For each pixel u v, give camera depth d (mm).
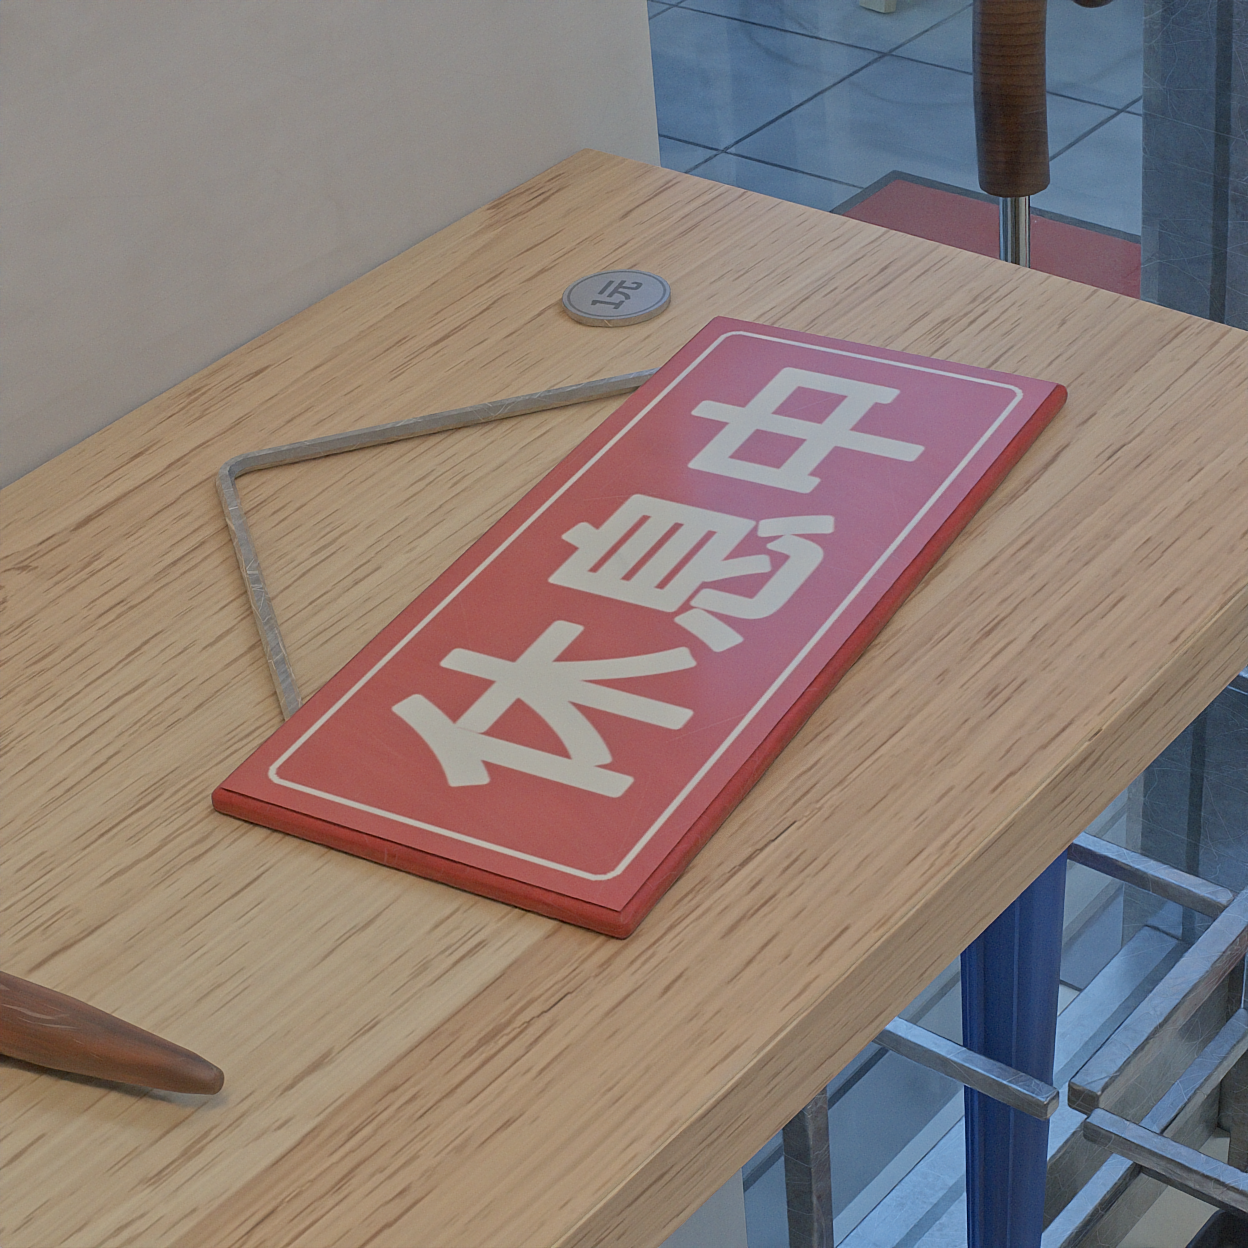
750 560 525
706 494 546
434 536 552
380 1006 437
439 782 475
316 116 624
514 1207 398
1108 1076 939
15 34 546
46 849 477
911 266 632
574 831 461
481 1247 392
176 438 593
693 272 638
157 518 566
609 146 712
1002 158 900
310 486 572
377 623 527
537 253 653
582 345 613
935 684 497
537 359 609
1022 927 1035
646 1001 433
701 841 460
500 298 635
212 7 587
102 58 567
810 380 581
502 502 560
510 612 517
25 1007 423
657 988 435
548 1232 393
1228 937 993
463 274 647
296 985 442
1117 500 543
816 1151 1041
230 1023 436
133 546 558
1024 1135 1084
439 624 516
